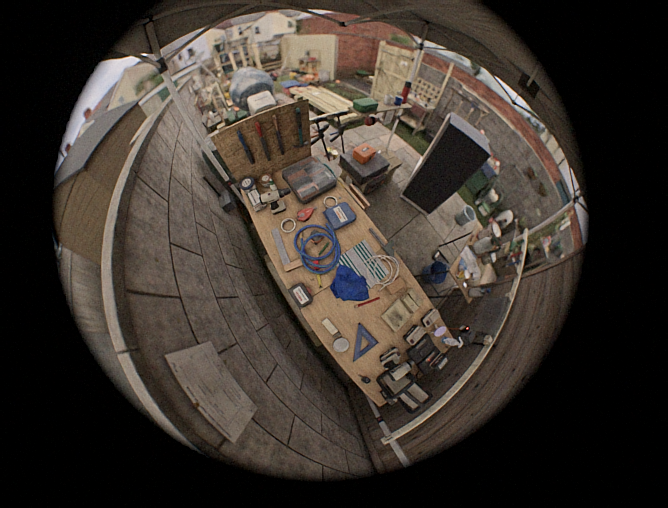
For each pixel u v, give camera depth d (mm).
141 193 328
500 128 1263
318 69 4426
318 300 787
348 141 2663
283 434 145
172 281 343
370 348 639
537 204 952
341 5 330
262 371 429
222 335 411
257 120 763
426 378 569
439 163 1322
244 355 427
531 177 947
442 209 2030
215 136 680
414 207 2040
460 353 554
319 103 2911
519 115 1130
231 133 730
